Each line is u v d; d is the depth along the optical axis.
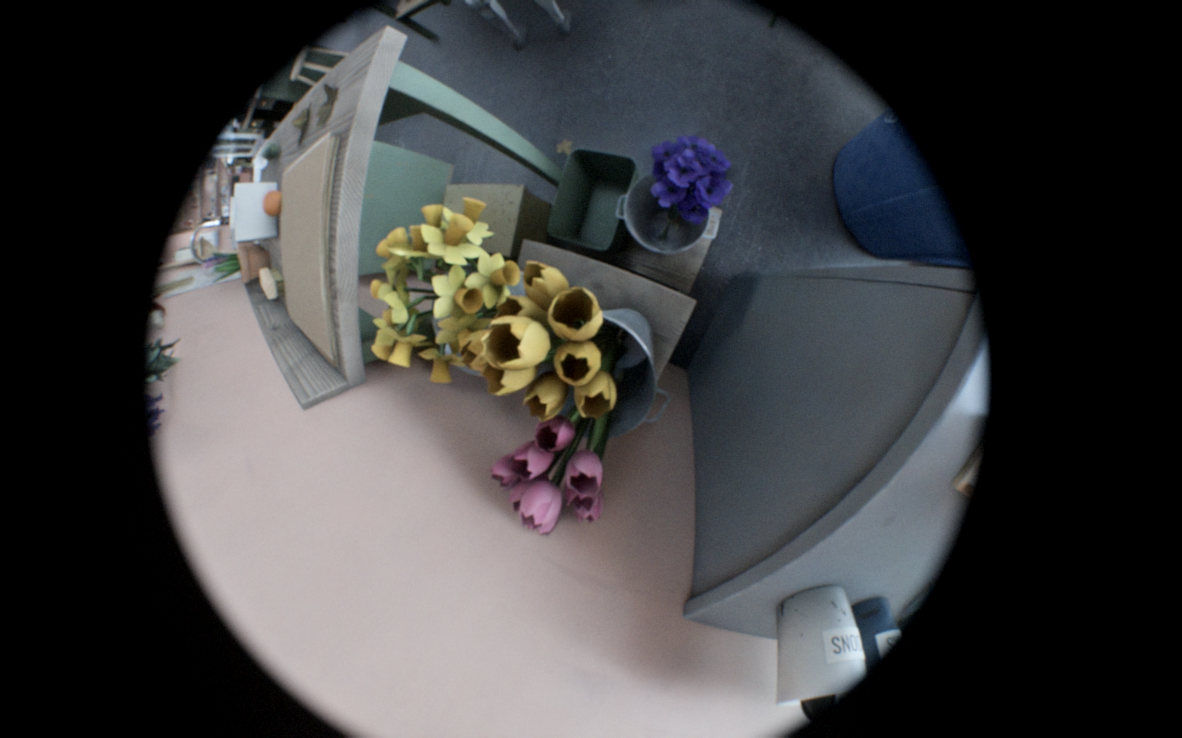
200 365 0.203
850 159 0.333
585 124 0.731
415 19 0.570
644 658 0.162
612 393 0.204
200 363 0.205
